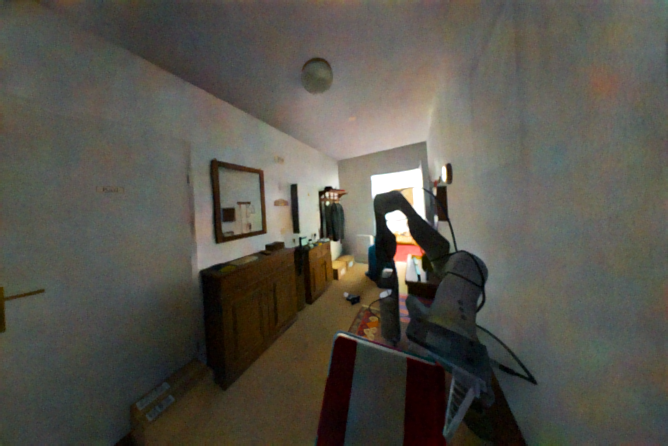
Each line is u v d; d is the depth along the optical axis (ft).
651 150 0.600
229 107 5.605
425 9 3.195
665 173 0.570
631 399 0.702
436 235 1.493
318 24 3.345
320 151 10.828
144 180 3.693
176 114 4.327
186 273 4.269
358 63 4.316
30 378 2.520
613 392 0.769
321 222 10.476
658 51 0.569
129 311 3.406
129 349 3.379
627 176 0.672
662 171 0.576
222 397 3.887
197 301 4.479
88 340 2.972
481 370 0.751
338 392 0.746
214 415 3.548
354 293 8.173
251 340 4.643
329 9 3.103
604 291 0.781
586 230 0.848
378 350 0.796
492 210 1.883
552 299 1.095
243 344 4.431
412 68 4.579
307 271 7.445
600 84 0.747
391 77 4.860
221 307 4.057
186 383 3.646
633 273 0.671
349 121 7.230
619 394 0.745
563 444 1.076
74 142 2.953
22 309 2.495
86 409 2.919
